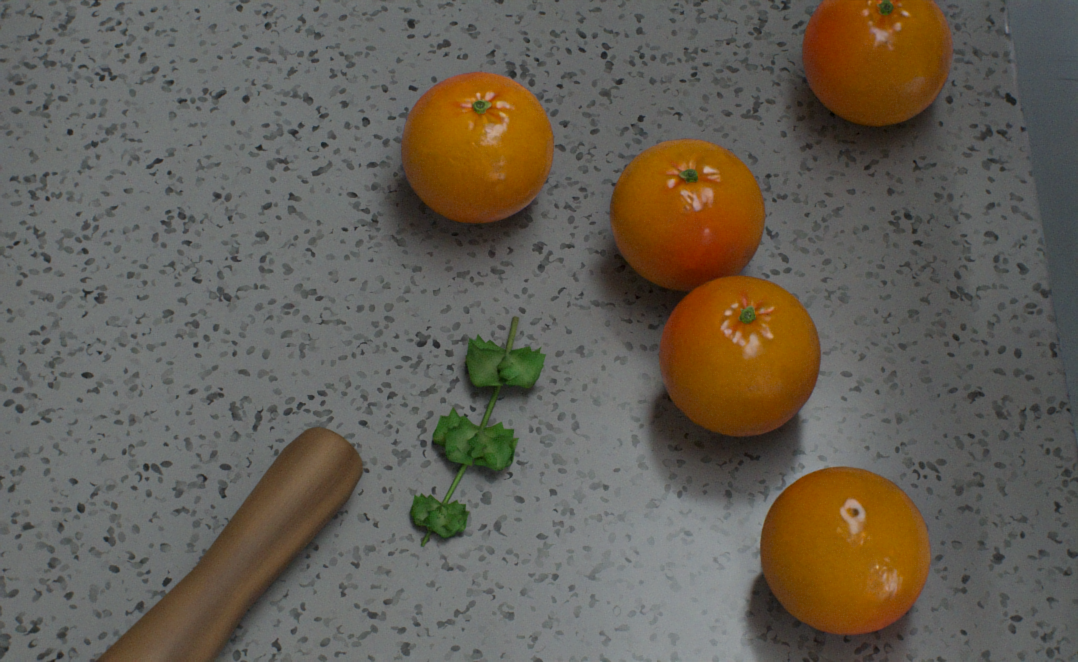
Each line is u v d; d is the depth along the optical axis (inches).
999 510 45.18
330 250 47.92
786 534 42.26
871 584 41.80
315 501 43.47
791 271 47.93
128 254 47.75
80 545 44.31
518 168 46.50
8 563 44.09
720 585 44.20
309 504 43.40
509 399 46.19
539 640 43.52
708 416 44.42
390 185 48.81
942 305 47.59
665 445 45.74
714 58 50.76
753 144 49.59
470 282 47.60
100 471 45.14
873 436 45.96
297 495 43.34
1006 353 47.03
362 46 50.69
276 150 49.20
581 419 45.99
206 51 50.51
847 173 49.25
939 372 46.76
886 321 47.36
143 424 45.70
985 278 47.96
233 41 50.67
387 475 45.24
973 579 44.41
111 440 45.50
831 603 41.97
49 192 48.49
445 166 46.38
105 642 43.30
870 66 47.85
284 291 47.38
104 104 49.70
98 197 48.46
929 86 48.32
